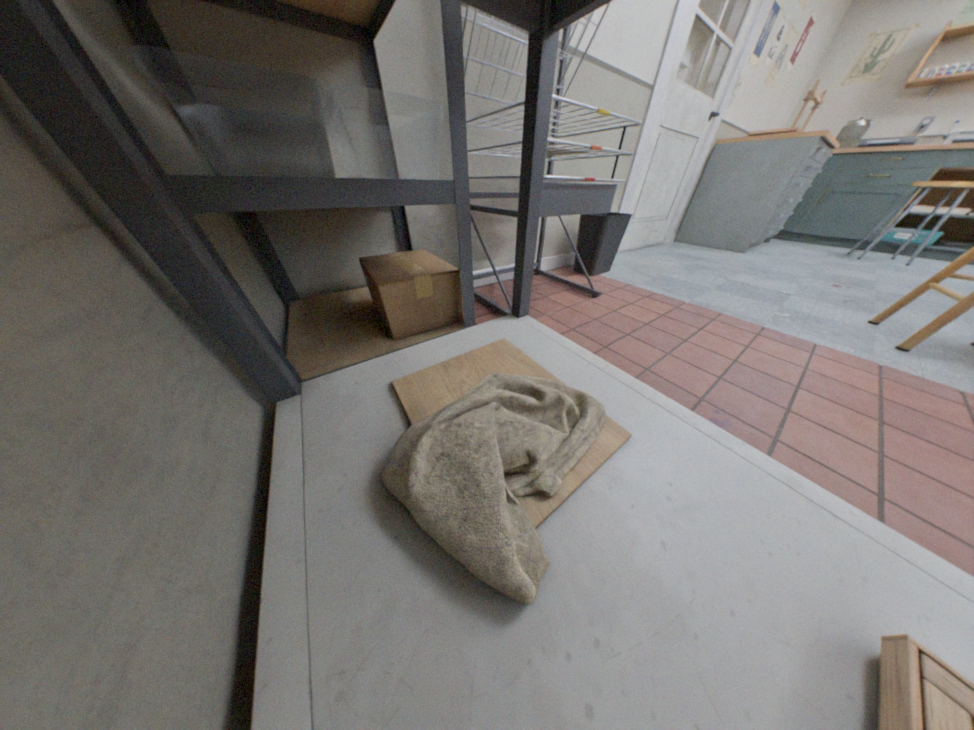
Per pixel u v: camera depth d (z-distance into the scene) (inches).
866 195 90.48
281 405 16.35
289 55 24.50
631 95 52.41
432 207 40.05
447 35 15.16
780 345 35.14
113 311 8.82
